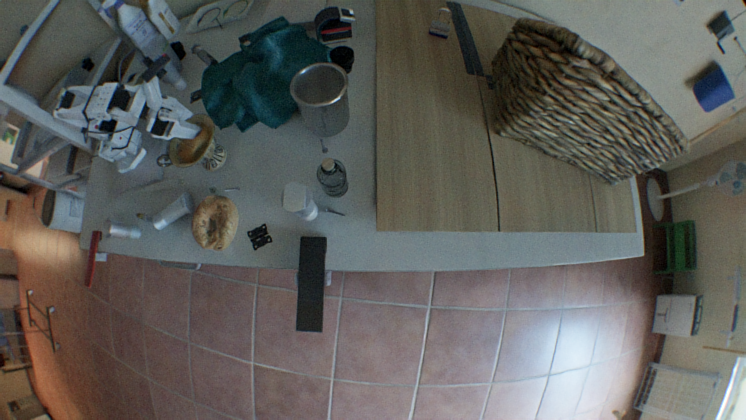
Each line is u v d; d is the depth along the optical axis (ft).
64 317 3.665
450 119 1.383
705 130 1.627
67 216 3.410
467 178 1.336
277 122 1.360
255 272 4.064
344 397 3.798
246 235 1.323
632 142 0.831
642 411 3.194
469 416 3.742
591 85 0.690
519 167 1.353
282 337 3.927
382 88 1.404
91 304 3.819
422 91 1.406
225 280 4.034
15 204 4.099
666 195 3.878
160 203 1.341
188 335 3.876
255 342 3.901
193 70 1.486
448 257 1.322
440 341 3.952
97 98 0.639
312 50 1.466
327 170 1.062
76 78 1.116
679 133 0.518
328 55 1.299
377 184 1.324
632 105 0.634
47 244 3.951
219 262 1.300
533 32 0.840
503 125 1.281
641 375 3.684
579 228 1.311
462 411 3.760
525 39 0.883
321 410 3.753
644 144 0.782
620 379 3.721
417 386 3.846
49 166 1.931
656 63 1.346
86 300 3.820
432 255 1.322
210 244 1.235
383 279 4.081
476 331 3.975
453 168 1.342
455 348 3.935
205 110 1.430
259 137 1.399
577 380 3.789
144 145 1.334
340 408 3.765
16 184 3.396
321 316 1.164
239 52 1.480
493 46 1.489
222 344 3.875
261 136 1.400
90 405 3.264
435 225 1.300
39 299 3.620
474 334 3.968
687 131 2.115
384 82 1.411
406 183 1.326
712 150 1.924
